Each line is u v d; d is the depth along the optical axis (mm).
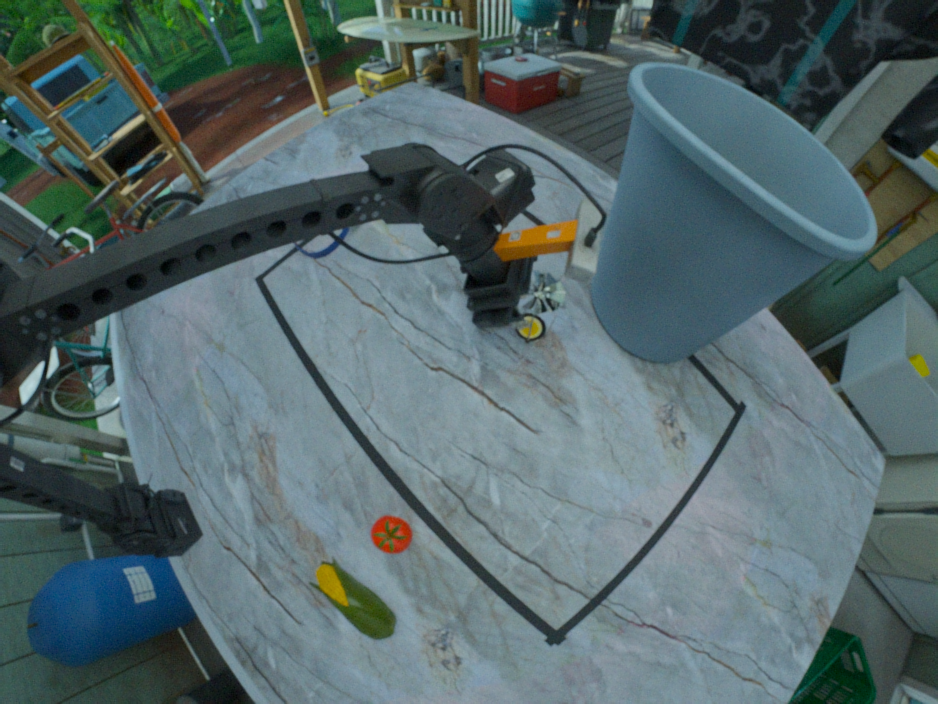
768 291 270
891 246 743
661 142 245
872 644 739
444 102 898
